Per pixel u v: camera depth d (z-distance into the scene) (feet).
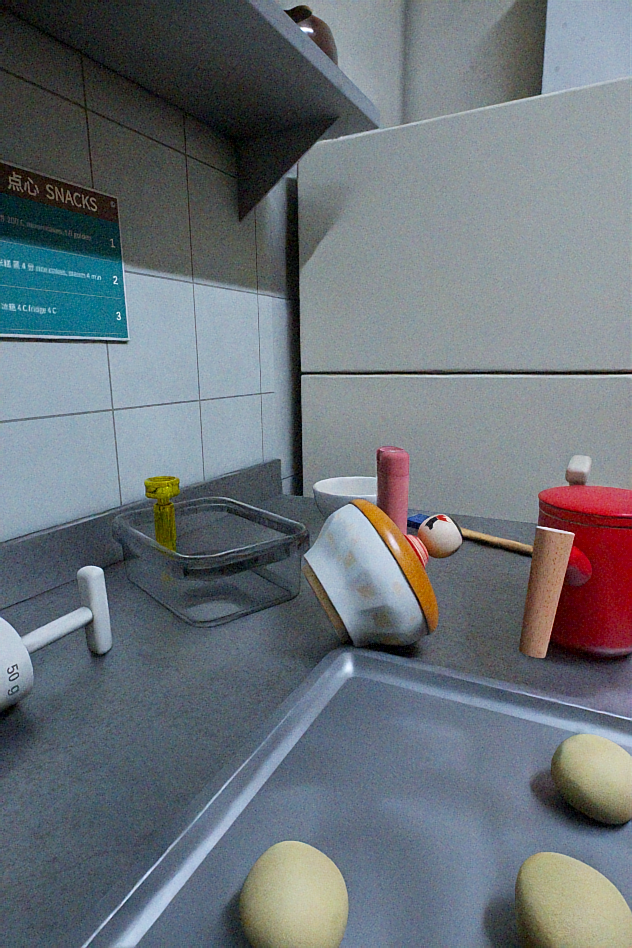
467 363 2.604
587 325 2.345
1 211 1.595
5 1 1.529
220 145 2.431
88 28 1.658
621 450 2.375
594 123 2.199
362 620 1.299
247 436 2.807
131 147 2.004
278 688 1.263
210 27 1.662
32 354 1.734
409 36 4.172
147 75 1.935
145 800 0.946
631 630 1.299
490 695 1.172
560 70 3.417
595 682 1.268
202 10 1.581
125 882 0.740
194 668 1.350
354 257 2.761
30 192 1.667
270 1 1.635
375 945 0.694
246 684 1.280
